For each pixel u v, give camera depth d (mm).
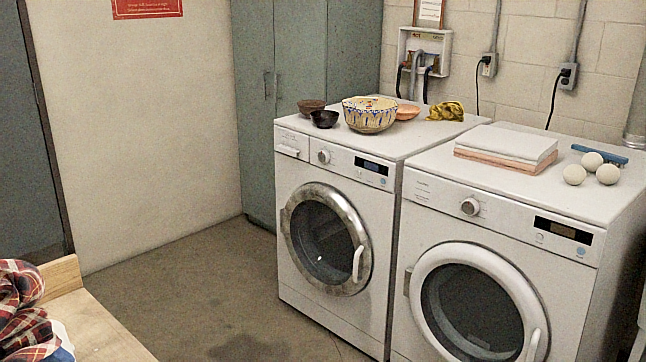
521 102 2384
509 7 2306
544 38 2236
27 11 2335
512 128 2222
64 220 2709
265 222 3310
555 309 1600
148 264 3006
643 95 1922
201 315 2578
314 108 2269
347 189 2106
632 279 1975
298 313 2599
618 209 1494
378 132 2153
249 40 2931
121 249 3012
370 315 2216
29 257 2630
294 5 2608
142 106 2861
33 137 2488
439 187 1776
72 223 2757
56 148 2591
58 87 2519
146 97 2864
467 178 1700
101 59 2630
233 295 2734
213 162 3318
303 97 2744
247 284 2829
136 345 1093
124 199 2938
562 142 2053
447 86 2633
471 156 1844
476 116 2392
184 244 3222
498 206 1636
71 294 1258
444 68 2557
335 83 2668
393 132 2155
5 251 2540
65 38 2481
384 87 2917
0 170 2424
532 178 1704
